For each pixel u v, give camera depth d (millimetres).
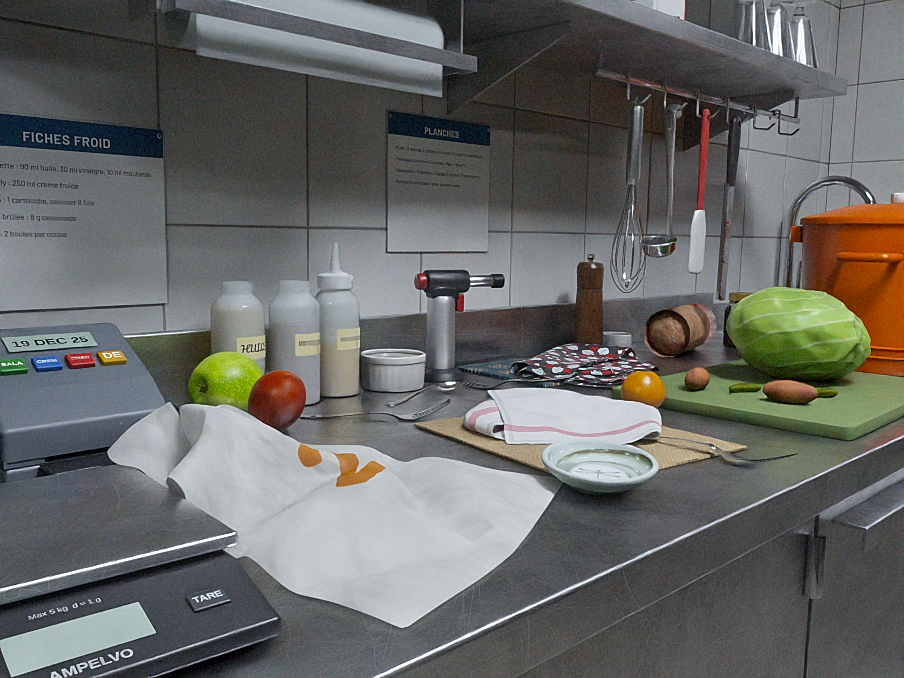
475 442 815
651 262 1677
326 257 1123
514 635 454
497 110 1323
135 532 452
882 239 1238
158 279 958
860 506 853
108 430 642
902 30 2075
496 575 505
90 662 363
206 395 858
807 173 2143
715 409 957
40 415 615
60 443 618
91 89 888
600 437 837
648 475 649
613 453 717
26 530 453
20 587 385
